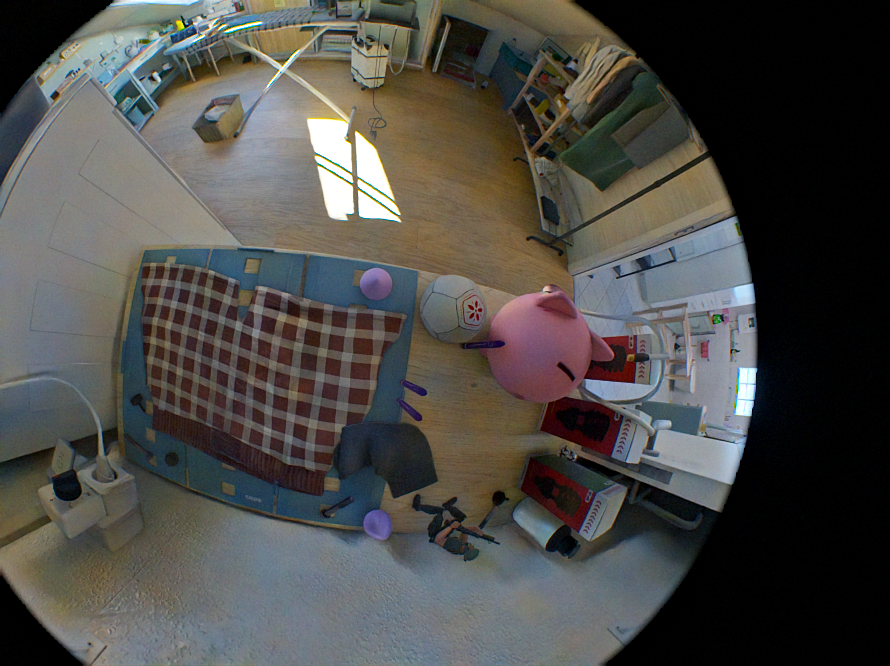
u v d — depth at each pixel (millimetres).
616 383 1213
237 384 315
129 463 325
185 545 208
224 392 315
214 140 1268
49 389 189
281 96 1301
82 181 173
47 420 179
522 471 317
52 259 170
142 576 124
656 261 964
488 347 253
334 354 317
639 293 1243
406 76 1316
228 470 318
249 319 319
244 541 257
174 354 318
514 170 1273
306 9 406
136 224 336
